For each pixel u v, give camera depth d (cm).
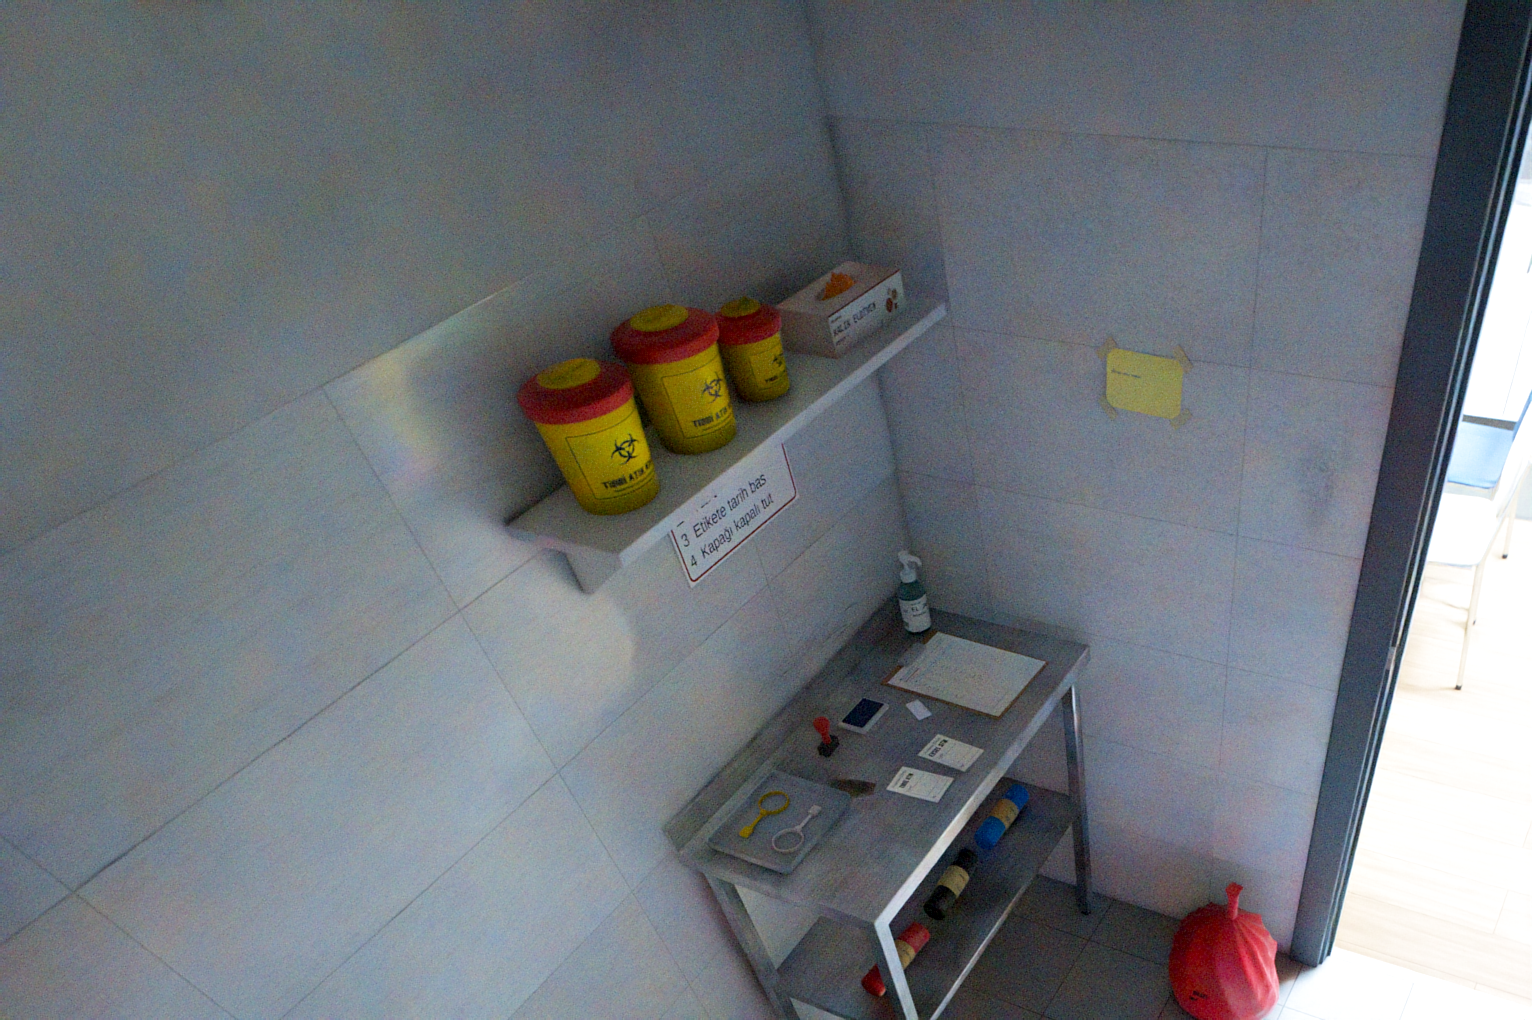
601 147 141.7
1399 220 149.7
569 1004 189.8
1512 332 414.4
